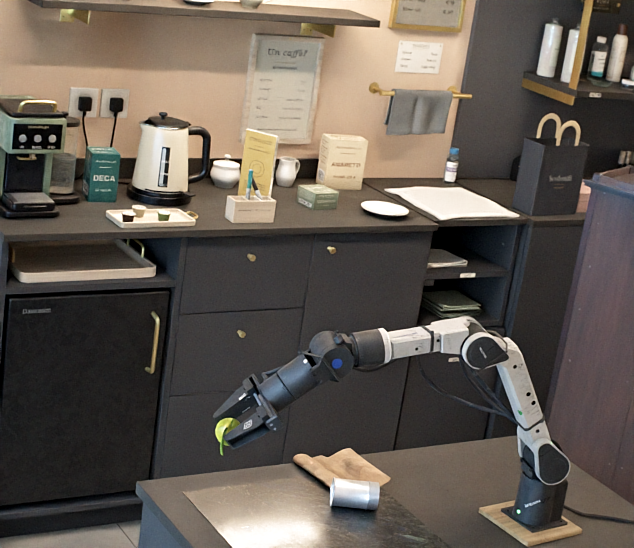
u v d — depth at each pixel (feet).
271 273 12.581
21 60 12.370
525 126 15.414
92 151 12.239
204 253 12.161
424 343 7.618
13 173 11.694
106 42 12.712
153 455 12.699
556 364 13.159
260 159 12.823
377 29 14.106
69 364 11.883
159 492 8.033
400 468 8.797
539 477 8.039
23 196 11.666
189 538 7.576
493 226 14.336
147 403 12.411
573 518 8.458
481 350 7.636
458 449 9.197
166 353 12.357
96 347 11.957
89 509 12.485
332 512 8.088
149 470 12.677
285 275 12.664
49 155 11.803
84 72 12.707
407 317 13.545
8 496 12.029
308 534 7.796
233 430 7.456
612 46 15.340
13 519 12.358
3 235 11.109
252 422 7.417
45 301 11.565
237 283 12.438
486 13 14.625
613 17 15.506
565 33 15.243
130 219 11.756
